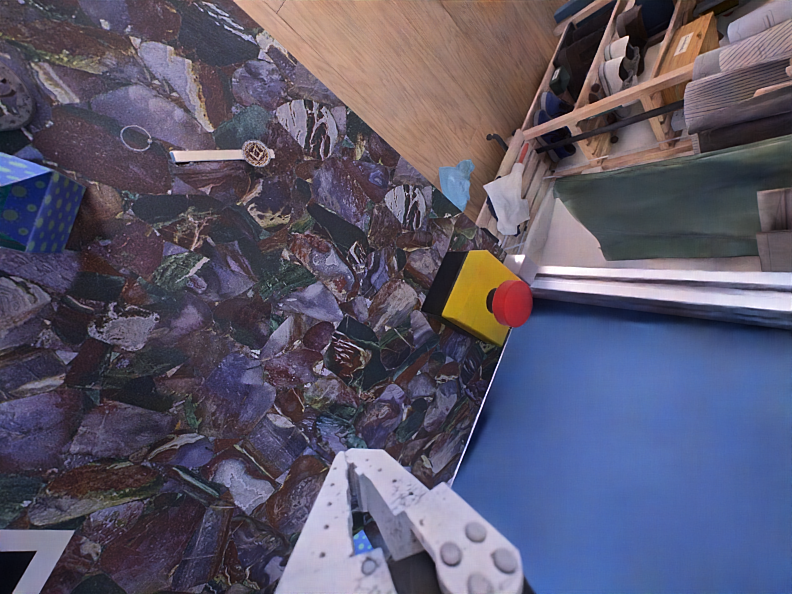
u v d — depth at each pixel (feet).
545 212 3.971
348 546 0.309
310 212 0.743
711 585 0.596
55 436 0.538
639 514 0.714
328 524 0.339
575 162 4.948
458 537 0.276
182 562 0.663
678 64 3.129
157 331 0.602
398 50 3.663
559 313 1.092
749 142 2.032
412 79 3.805
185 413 0.640
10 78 0.457
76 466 0.556
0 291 0.488
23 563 0.530
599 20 4.536
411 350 0.951
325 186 0.757
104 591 0.595
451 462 1.098
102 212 0.544
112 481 0.586
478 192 4.611
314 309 0.771
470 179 4.497
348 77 3.363
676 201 2.500
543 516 0.853
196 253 0.625
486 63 4.455
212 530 0.690
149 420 0.608
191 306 0.629
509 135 4.868
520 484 0.934
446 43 4.036
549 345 1.066
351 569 0.267
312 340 0.775
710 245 2.781
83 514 0.567
